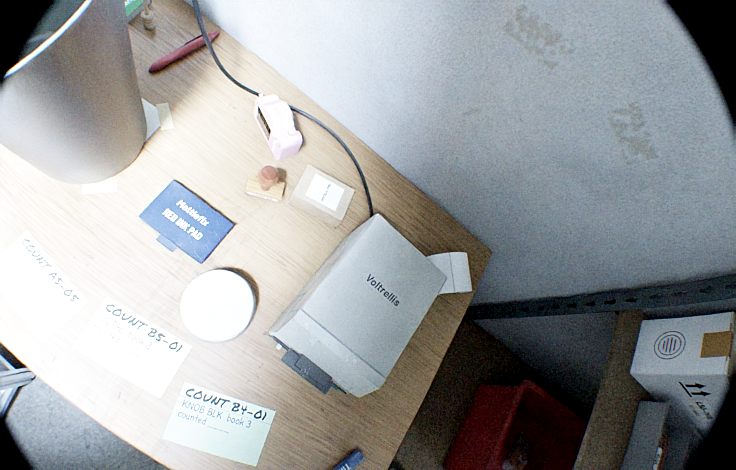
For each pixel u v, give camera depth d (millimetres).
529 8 308
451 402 871
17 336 362
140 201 452
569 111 371
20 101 204
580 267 566
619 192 413
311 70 538
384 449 501
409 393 535
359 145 599
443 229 626
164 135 481
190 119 500
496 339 964
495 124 441
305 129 567
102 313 406
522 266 656
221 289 432
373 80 490
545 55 337
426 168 582
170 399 416
